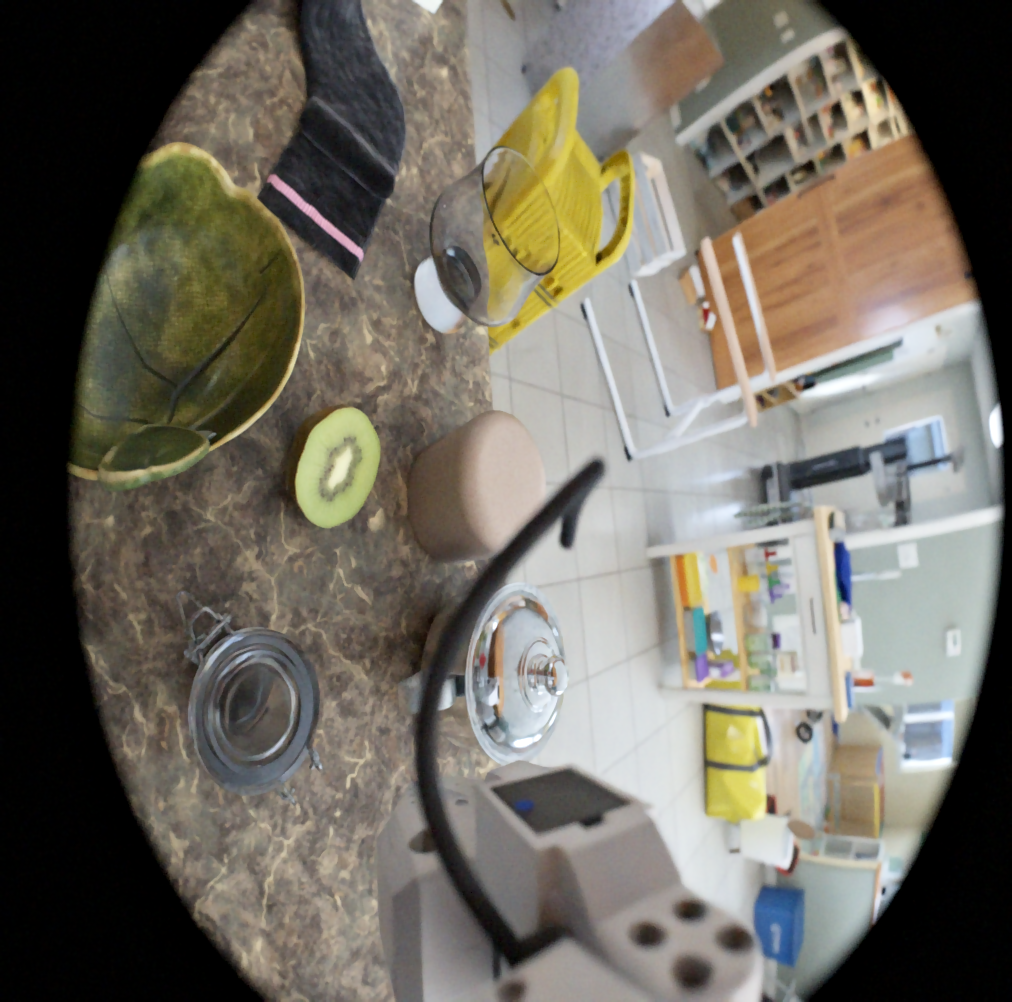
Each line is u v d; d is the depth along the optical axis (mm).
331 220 289
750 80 3253
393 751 278
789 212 3033
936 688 2327
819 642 1658
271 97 268
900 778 4950
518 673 246
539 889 73
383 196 309
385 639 286
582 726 1743
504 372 1693
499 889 88
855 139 3975
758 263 3228
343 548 274
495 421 280
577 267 980
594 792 97
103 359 176
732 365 3380
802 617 1726
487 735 242
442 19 408
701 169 4262
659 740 2152
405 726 287
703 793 2437
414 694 223
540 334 1892
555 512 65
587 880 69
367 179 299
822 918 2718
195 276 213
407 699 224
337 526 273
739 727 2368
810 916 2789
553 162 793
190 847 185
